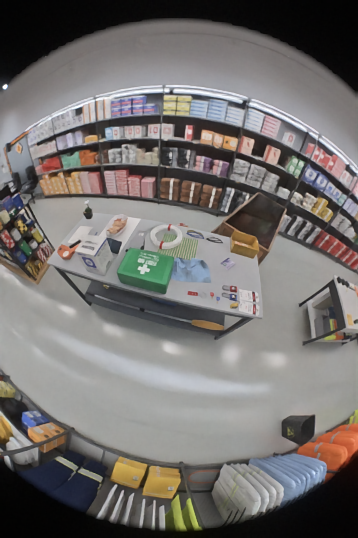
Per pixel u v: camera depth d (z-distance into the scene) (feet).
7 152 5.310
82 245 2.505
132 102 4.251
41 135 4.928
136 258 2.822
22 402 2.251
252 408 3.632
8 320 4.170
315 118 2.828
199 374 4.374
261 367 4.513
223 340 5.082
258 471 1.207
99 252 2.552
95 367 4.122
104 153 6.809
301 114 3.153
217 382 4.231
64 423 2.631
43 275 5.778
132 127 5.446
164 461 2.428
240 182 6.975
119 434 2.902
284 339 5.132
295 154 5.393
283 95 2.694
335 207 6.551
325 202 5.777
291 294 6.425
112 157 7.018
